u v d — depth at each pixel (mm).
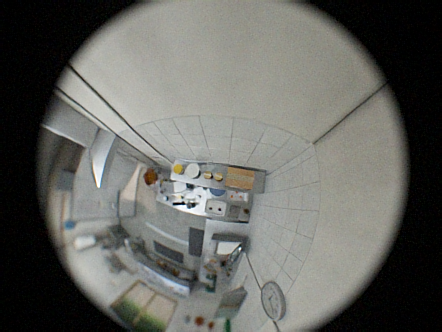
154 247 1650
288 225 430
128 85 107
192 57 98
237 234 1245
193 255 1705
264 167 843
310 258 120
